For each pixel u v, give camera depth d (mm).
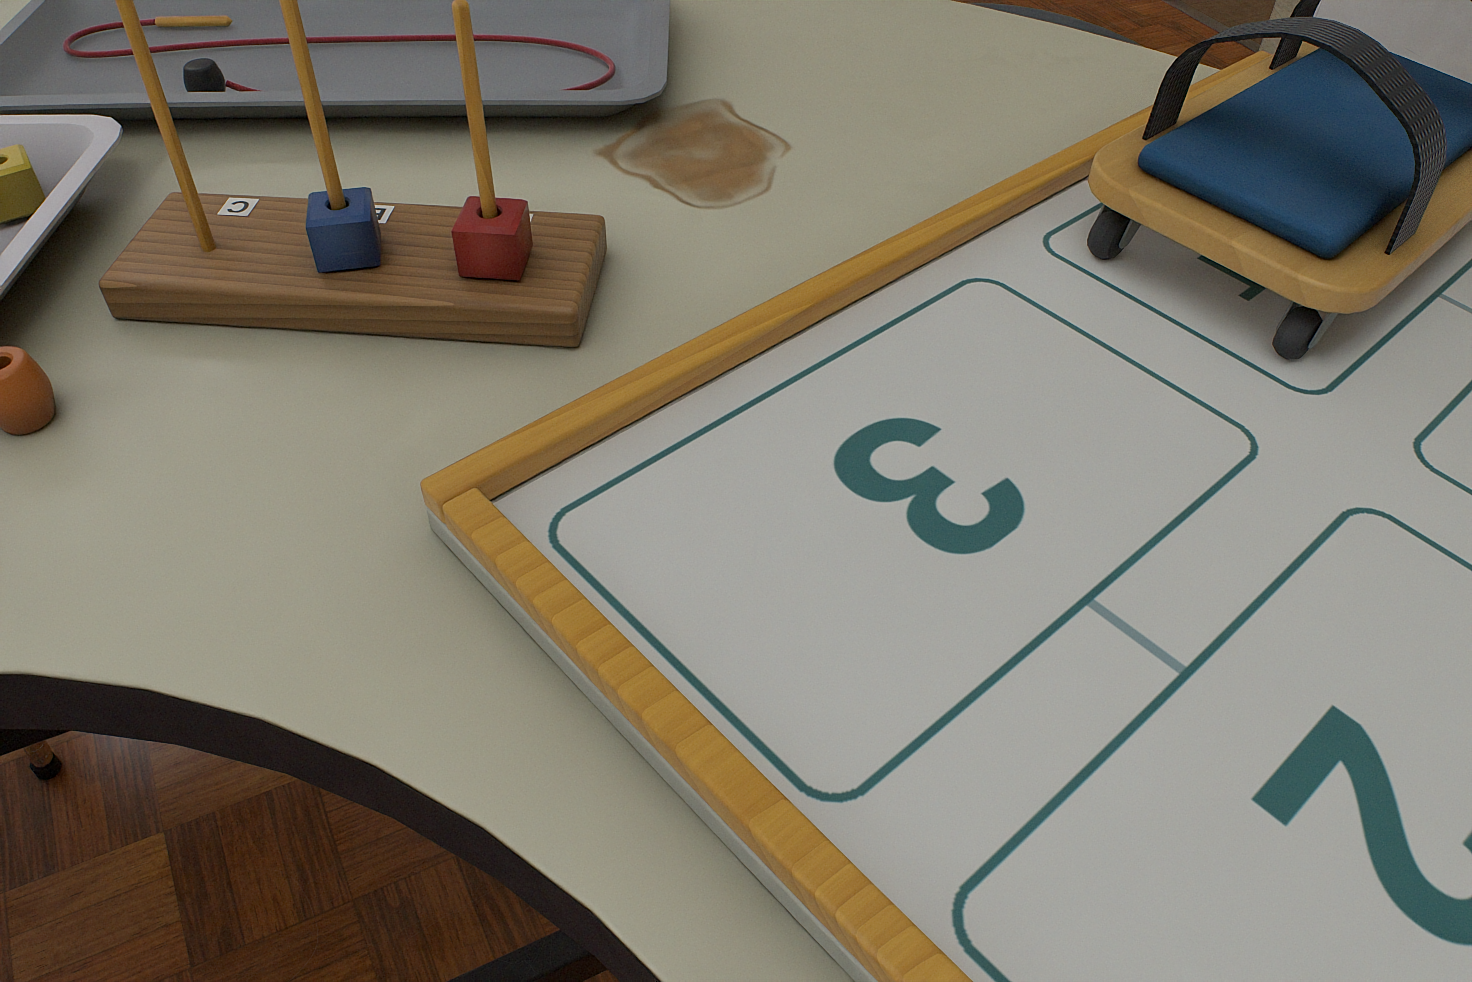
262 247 463
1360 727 322
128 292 446
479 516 355
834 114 596
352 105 566
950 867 290
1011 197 498
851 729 318
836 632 342
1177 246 496
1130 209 451
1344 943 277
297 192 530
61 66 614
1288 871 291
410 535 381
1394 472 398
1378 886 288
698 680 328
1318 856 294
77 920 1020
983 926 279
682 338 459
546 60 626
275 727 328
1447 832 299
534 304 440
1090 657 338
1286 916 282
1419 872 291
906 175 554
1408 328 459
